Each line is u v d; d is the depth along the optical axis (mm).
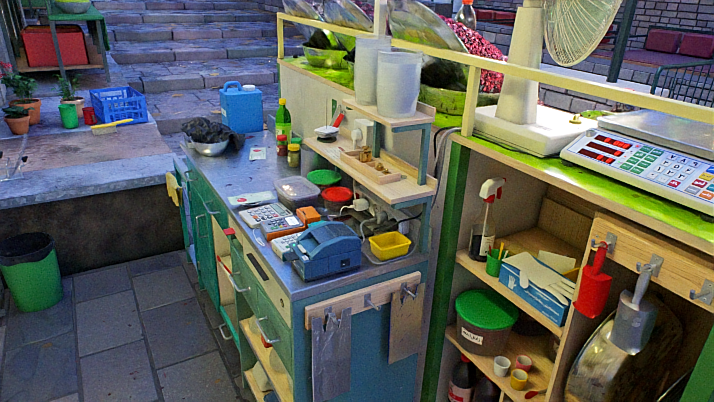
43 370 2119
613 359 1134
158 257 2977
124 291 2651
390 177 1383
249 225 1544
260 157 2120
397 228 1488
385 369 1560
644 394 1293
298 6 2013
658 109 851
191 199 2415
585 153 1083
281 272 1321
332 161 1560
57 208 2602
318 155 1829
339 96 1872
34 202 2516
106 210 2734
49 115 3768
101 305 2536
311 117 2137
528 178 1566
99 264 2833
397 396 1652
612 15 963
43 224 2597
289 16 2150
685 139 1009
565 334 1180
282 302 1327
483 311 1512
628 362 1126
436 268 1523
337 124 1849
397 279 1407
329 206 1666
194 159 2073
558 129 1193
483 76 1388
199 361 2201
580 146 1106
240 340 1953
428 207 1375
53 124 3561
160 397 2012
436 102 1502
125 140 3308
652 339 1139
